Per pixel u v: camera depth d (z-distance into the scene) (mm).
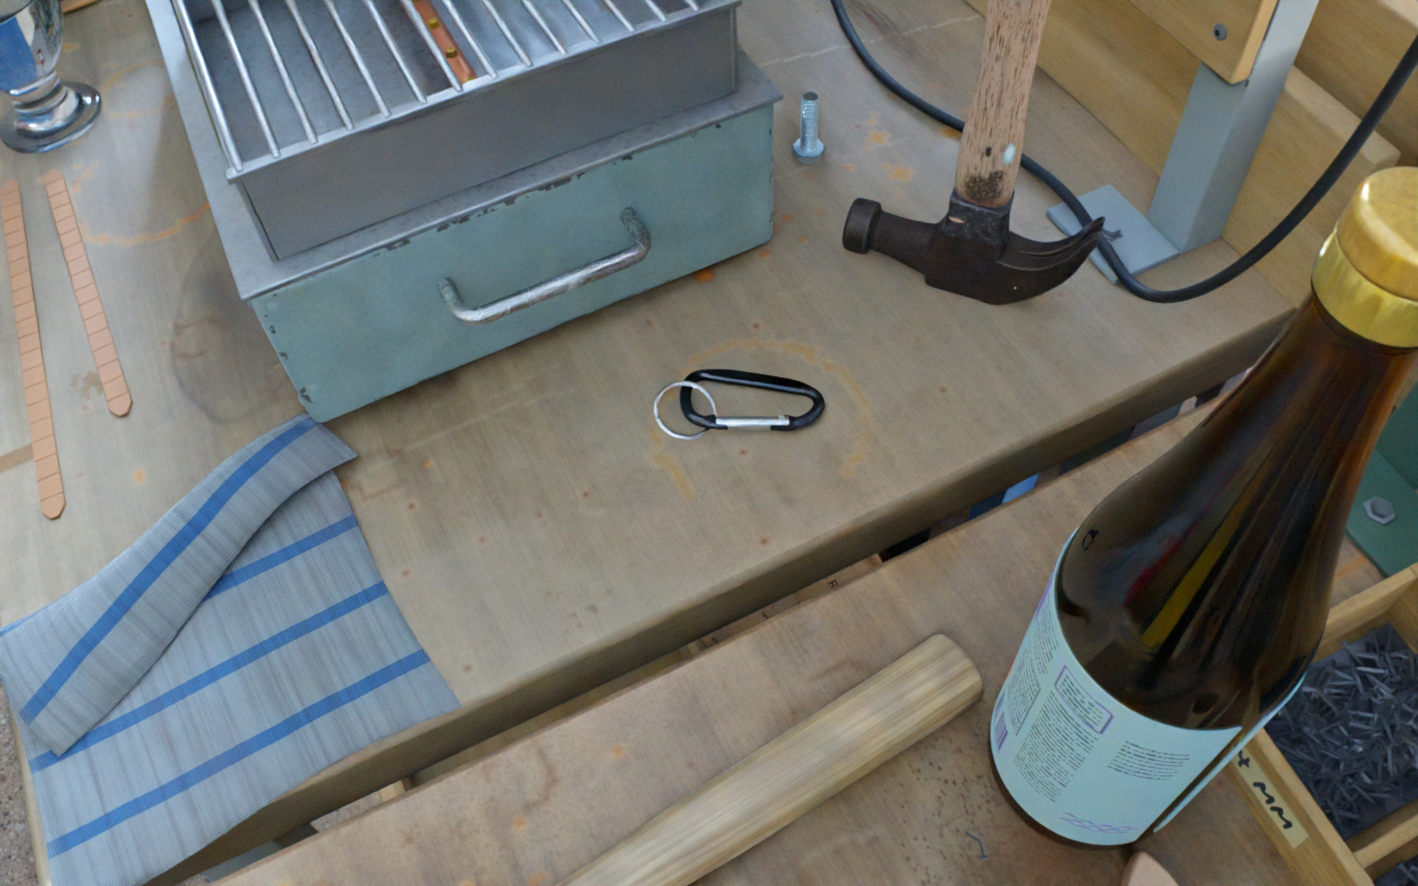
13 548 520
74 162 676
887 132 656
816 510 515
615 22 548
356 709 468
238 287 459
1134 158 638
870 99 673
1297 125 520
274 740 461
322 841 438
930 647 453
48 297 611
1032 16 447
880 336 570
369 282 484
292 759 456
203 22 567
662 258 560
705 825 416
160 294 608
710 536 509
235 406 562
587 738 459
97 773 455
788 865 427
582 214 513
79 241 633
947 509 543
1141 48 595
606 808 443
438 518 520
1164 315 571
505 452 539
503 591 498
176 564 488
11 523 528
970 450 530
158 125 691
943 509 540
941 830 432
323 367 508
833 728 434
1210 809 431
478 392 560
